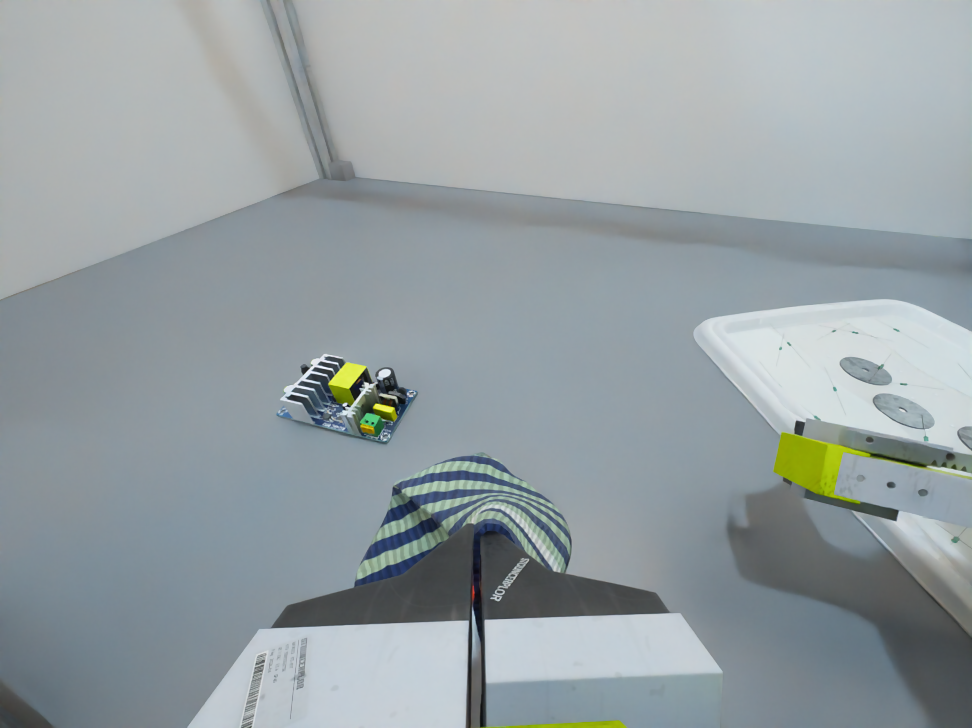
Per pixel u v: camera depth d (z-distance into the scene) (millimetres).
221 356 350
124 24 479
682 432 276
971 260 490
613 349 353
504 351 352
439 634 59
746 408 294
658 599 70
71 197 469
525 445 268
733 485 243
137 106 509
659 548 213
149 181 540
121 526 225
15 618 190
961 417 283
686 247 531
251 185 687
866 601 192
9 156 416
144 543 218
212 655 177
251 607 192
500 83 616
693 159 593
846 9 442
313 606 68
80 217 480
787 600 192
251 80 645
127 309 415
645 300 421
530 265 492
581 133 623
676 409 294
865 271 469
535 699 51
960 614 184
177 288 451
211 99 593
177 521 227
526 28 557
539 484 244
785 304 412
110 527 225
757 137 547
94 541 219
